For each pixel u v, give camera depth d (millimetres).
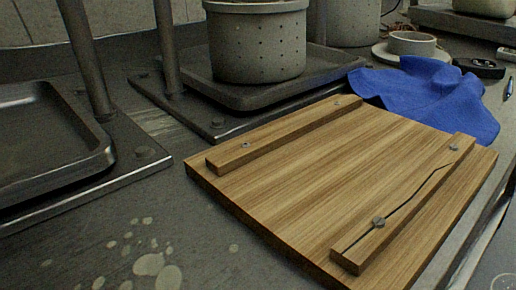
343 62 604
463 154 335
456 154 330
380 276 209
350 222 253
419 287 222
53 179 241
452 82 556
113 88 494
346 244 217
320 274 215
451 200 283
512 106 534
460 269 1002
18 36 487
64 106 362
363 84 540
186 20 713
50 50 508
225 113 415
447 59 718
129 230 242
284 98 439
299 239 233
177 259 224
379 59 703
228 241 245
